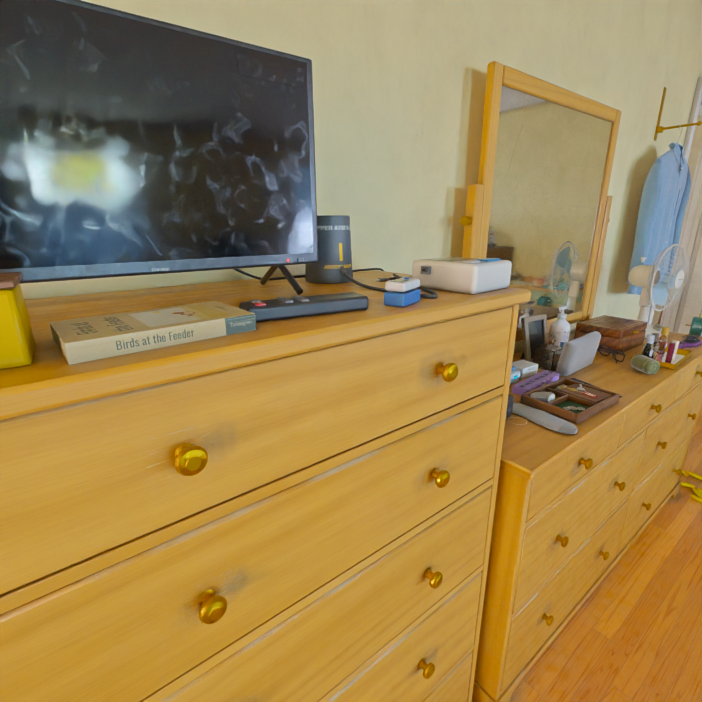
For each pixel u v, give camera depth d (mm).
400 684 804
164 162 570
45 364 353
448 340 637
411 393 611
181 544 433
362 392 547
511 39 1280
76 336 369
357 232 1088
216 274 882
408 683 823
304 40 880
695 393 1798
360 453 575
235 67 594
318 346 467
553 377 1350
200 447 396
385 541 659
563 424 1063
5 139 470
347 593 630
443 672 914
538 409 1169
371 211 1101
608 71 1685
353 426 551
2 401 300
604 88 1697
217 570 470
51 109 487
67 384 323
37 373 332
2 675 356
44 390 314
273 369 452
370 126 1035
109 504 377
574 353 1387
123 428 369
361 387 543
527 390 1255
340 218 788
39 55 470
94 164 524
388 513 647
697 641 1355
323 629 615
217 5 764
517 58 1319
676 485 2035
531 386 1276
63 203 516
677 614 1449
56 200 511
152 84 540
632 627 1404
